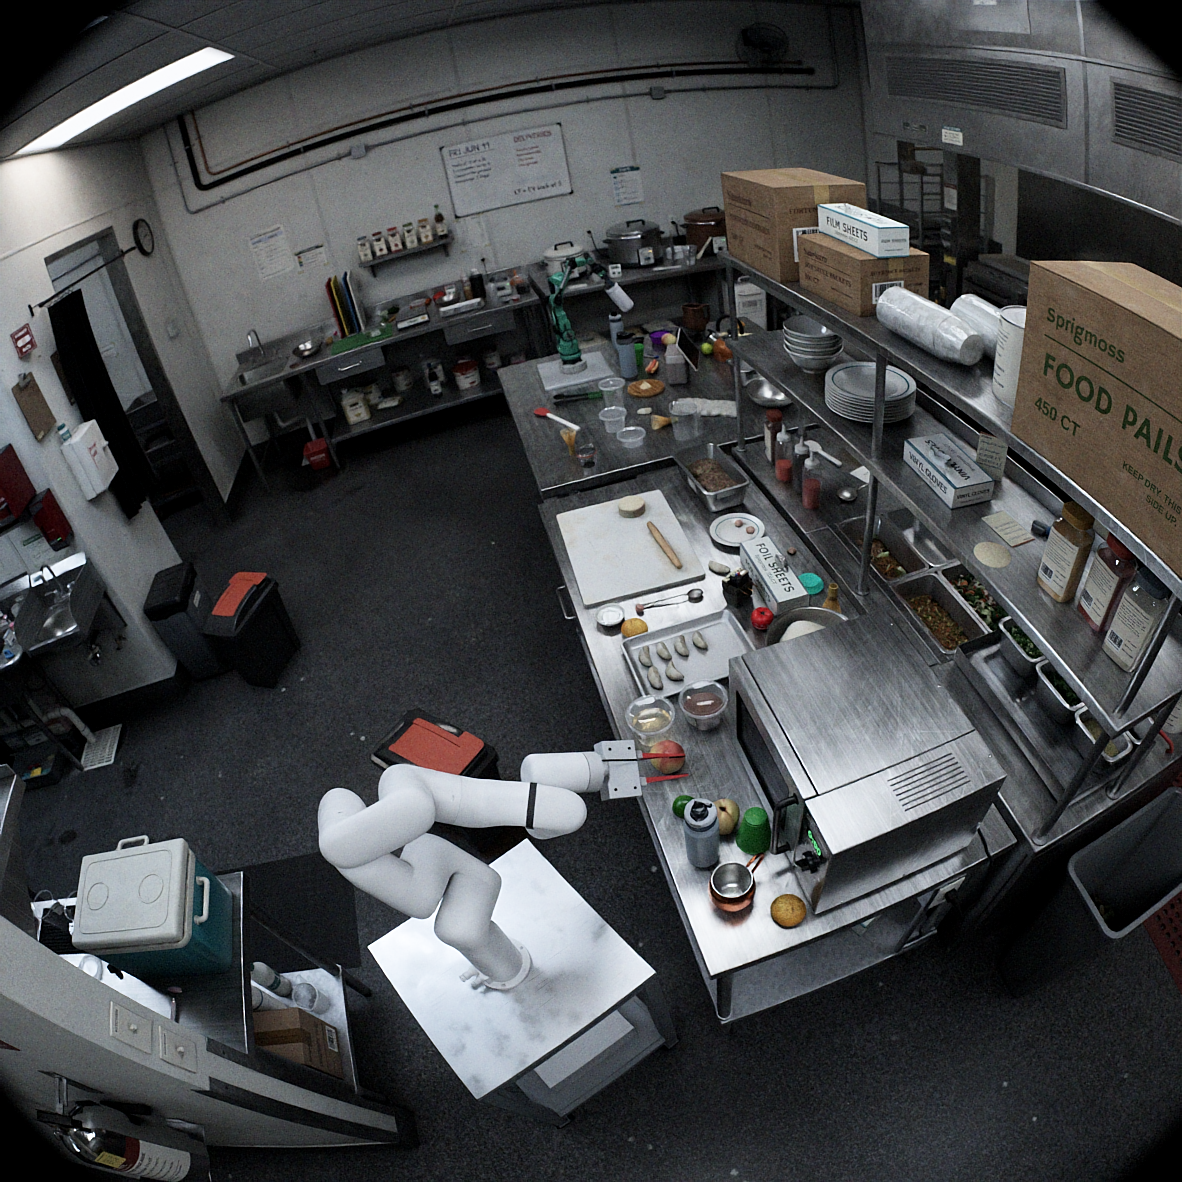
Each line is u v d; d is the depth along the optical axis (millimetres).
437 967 1346
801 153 4875
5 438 2205
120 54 1430
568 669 3188
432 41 3655
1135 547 867
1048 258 3540
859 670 1405
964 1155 1387
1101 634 1153
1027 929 1633
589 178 4715
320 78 3606
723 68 4254
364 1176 1578
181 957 1241
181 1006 1262
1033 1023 1659
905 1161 1432
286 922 2353
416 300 5003
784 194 1640
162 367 3853
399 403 5044
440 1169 1610
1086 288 790
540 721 2986
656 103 4386
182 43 1706
